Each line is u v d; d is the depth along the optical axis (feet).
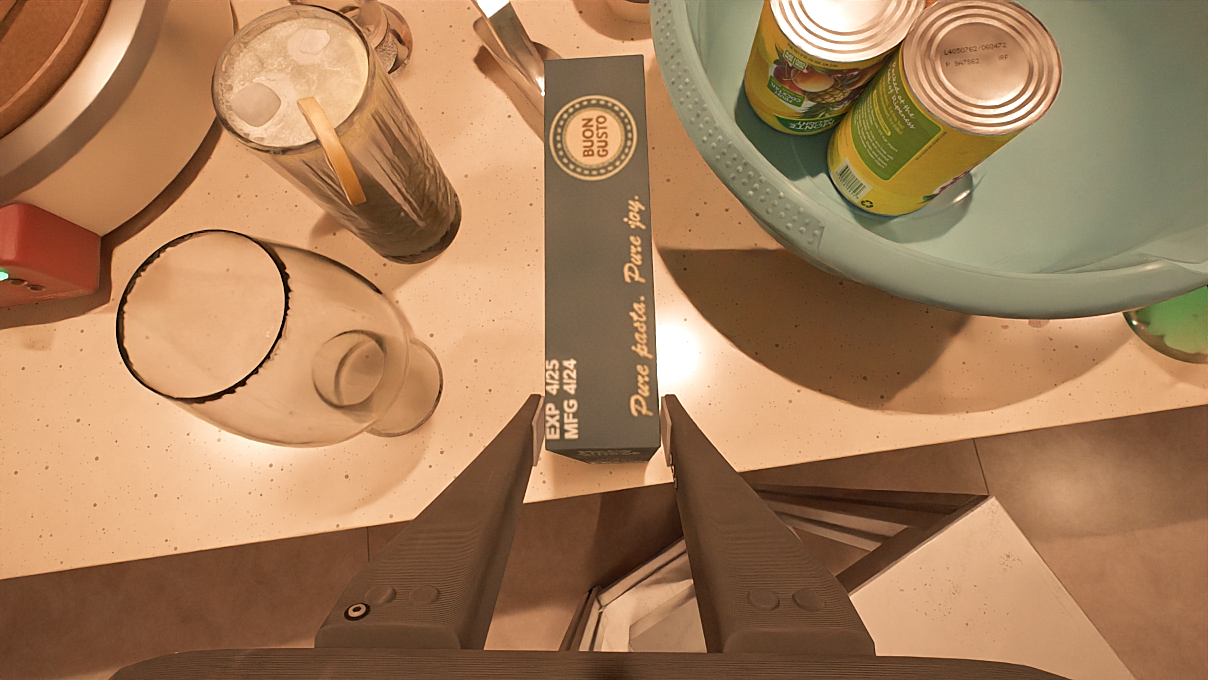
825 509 2.036
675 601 3.237
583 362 0.630
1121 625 3.647
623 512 3.971
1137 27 1.172
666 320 1.274
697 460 0.466
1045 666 1.188
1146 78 1.164
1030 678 0.250
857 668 0.252
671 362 1.254
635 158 0.677
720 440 1.213
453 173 1.381
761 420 1.217
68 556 1.244
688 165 1.349
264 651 0.267
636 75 0.700
